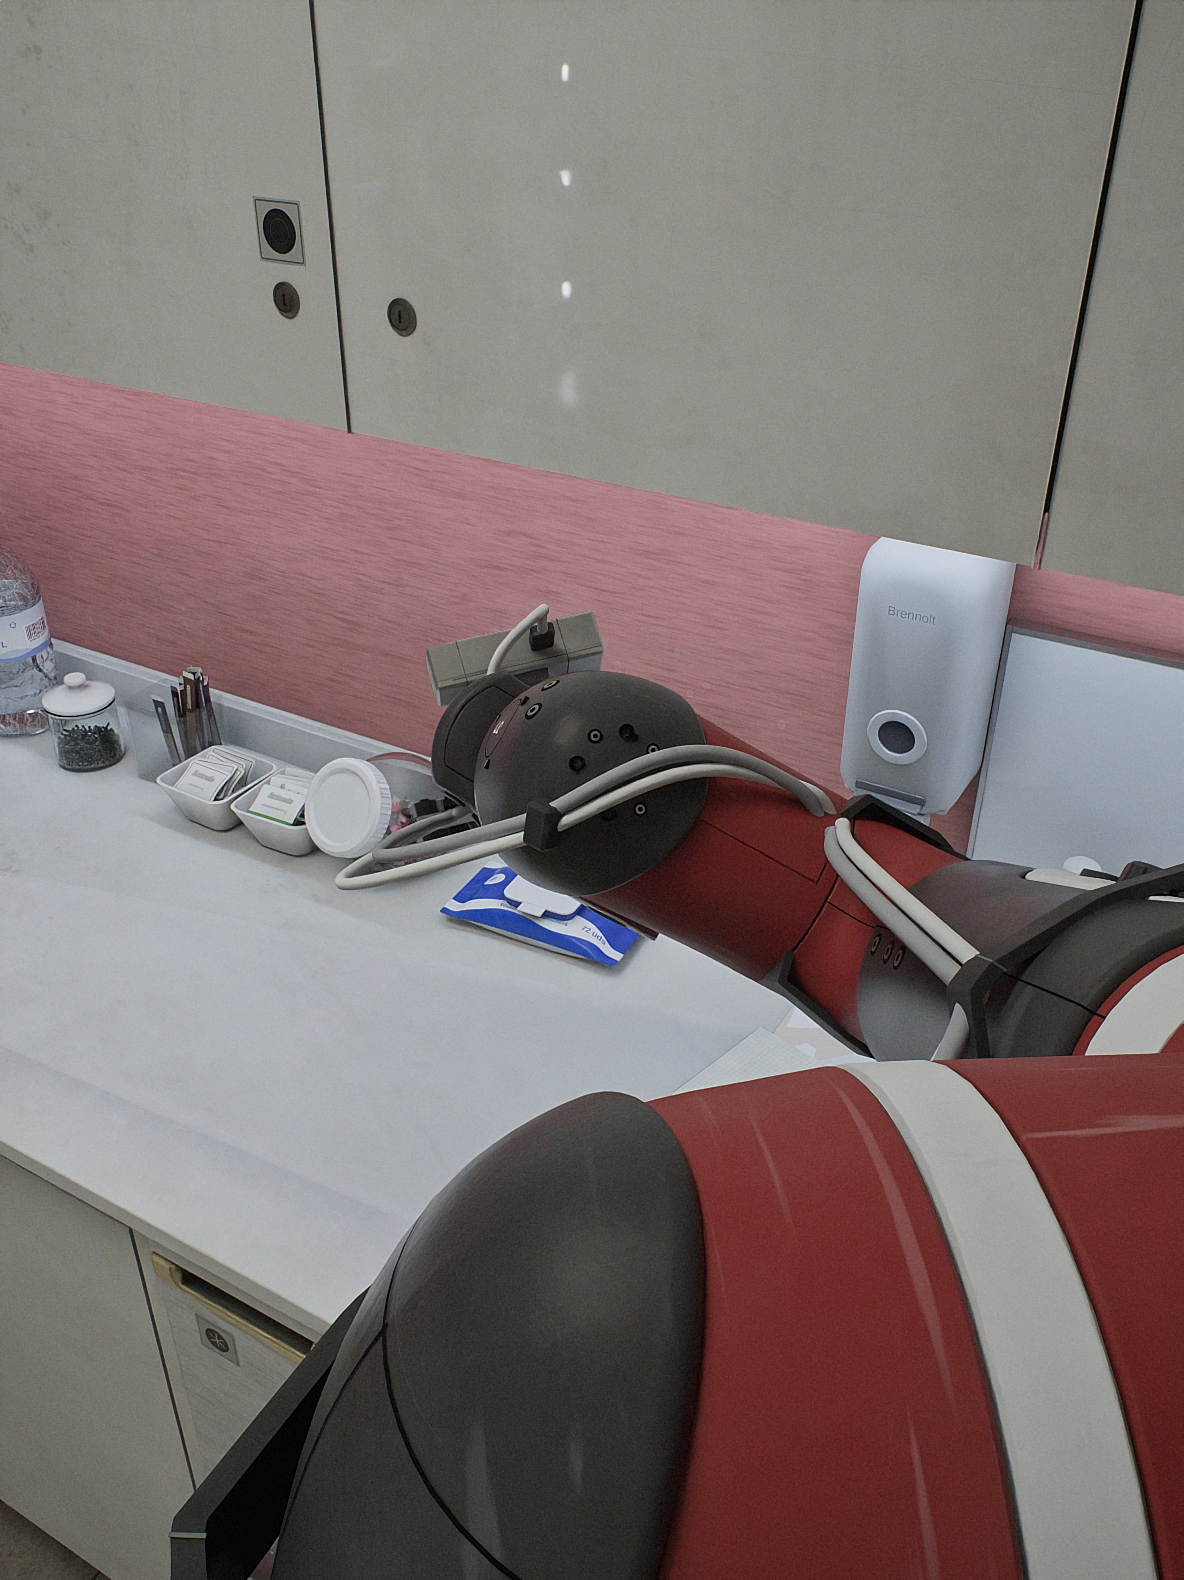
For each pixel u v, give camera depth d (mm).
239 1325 1112
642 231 822
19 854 1537
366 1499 141
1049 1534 124
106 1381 1353
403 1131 1181
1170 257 686
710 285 816
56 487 1718
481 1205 151
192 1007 1317
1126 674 1114
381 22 847
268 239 966
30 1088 1224
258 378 1029
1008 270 728
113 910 1449
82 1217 1206
